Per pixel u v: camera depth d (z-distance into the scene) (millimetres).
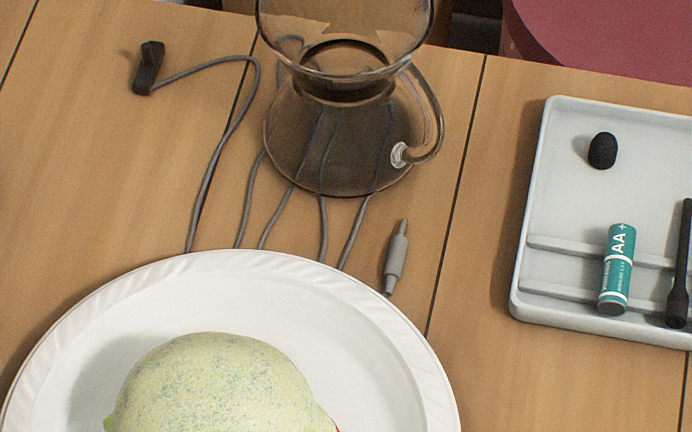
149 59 928
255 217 886
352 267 868
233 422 742
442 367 835
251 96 930
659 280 862
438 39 1638
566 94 936
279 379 756
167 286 840
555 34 1417
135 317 837
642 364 837
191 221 884
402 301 857
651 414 821
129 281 839
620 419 819
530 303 853
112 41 955
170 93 934
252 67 945
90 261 869
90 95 932
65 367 816
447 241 878
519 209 891
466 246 877
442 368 816
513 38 1460
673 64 1400
